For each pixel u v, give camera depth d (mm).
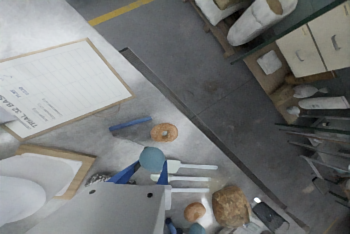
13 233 262
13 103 232
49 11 233
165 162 226
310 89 1279
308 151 1974
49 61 239
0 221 153
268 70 1230
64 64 246
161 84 1190
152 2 1064
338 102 1183
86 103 265
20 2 221
